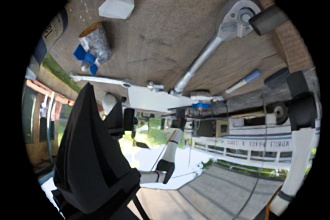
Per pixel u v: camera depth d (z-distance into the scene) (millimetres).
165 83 256
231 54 110
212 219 669
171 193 1733
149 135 16978
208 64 153
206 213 898
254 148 2239
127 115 621
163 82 251
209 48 91
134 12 52
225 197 1139
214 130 1962
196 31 84
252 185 1026
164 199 1348
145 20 68
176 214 864
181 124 496
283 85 754
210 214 827
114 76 207
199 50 121
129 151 17457
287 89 759
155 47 122
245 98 2027
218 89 259
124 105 570
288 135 937
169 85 268
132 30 81
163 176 330
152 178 286
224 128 2426
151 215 712
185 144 7210
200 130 2313
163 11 56
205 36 90
